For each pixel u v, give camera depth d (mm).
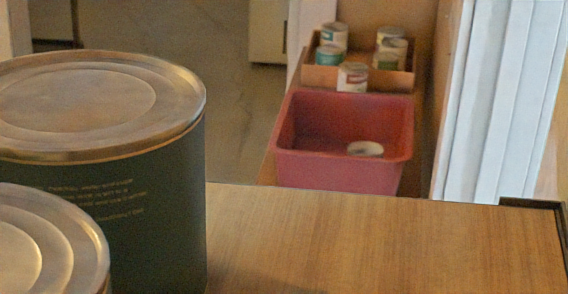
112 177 341
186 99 377
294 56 3150
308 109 2276
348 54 2822
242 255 464
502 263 467
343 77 2471
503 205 520
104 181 341
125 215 354
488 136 1671
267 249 470
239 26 5014
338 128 2295
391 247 476
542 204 518
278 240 478
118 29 4914
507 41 1556
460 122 1672
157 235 370
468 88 1630
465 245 480
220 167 3623
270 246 473
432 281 451
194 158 372
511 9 1521
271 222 493
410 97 2571
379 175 1993
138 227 361
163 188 359
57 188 338
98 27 4933
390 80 2573
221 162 3659
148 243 368
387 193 2026
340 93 2246
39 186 338
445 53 2232
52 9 5172
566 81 579
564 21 1540
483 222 501
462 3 1553
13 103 368
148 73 399
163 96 379
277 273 452
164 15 5130
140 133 349
